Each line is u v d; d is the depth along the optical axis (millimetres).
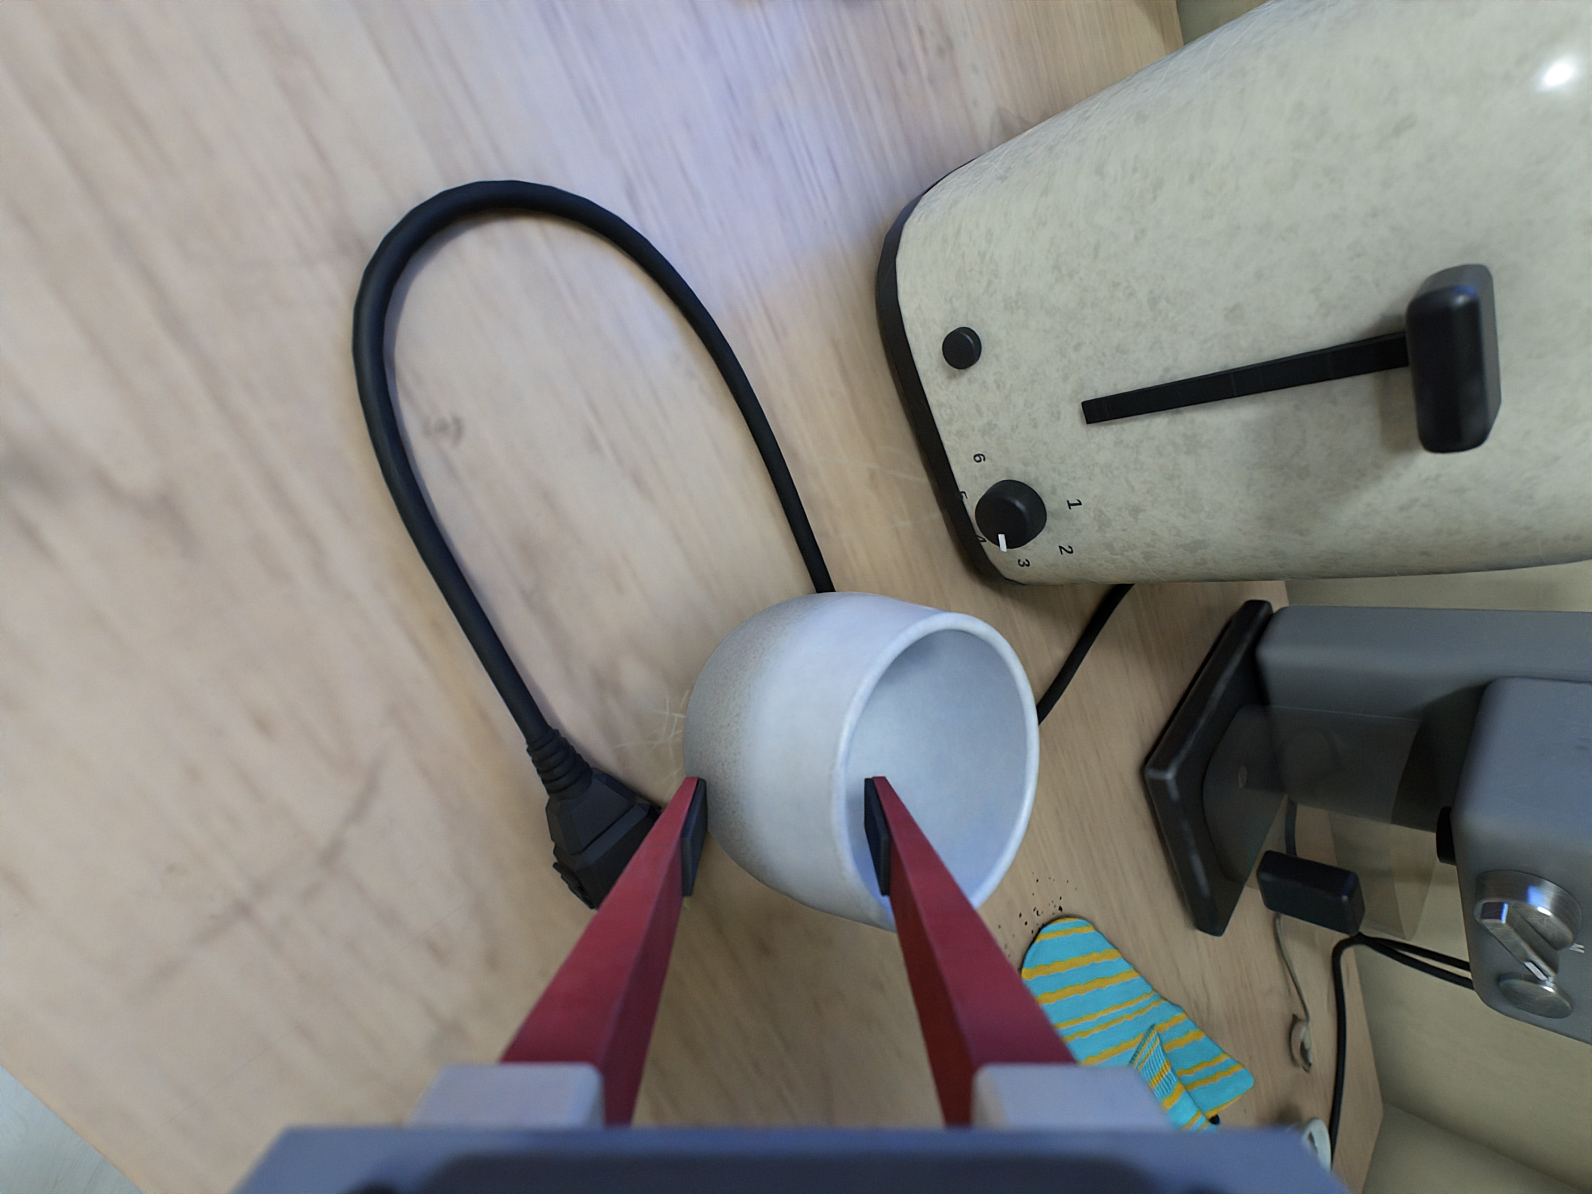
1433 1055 680
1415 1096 720
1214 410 195
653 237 208
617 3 200
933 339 244
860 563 261
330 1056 161
